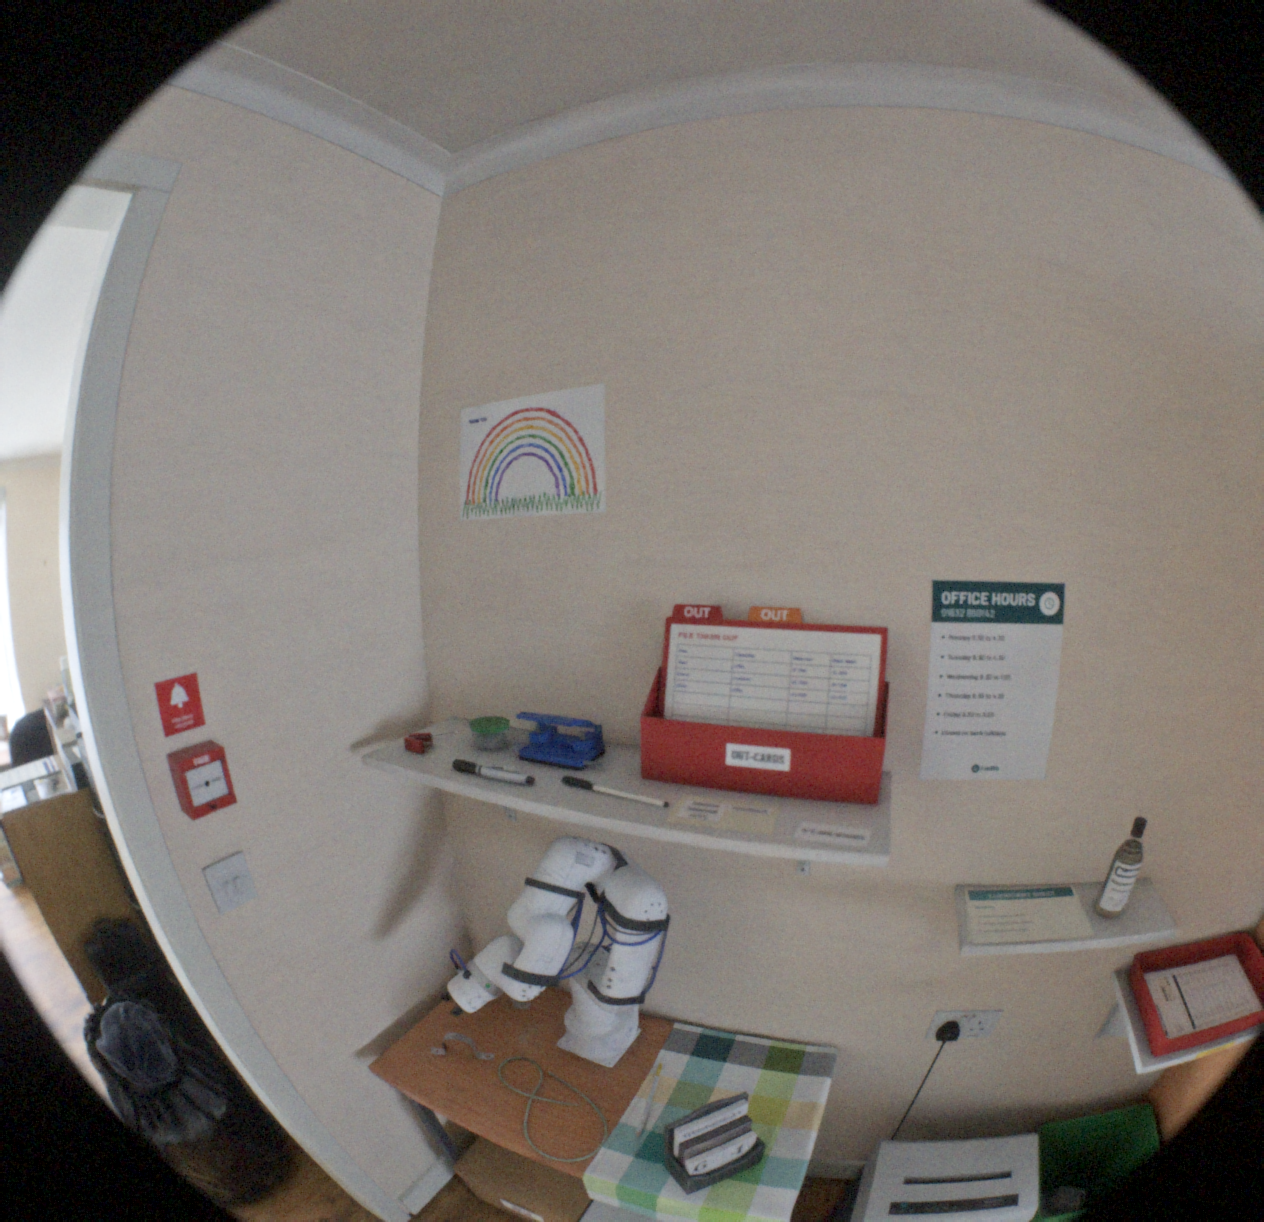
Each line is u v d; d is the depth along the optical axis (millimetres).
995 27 341
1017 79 447
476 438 980
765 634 804
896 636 777
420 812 1081
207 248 497
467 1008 748
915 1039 837
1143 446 583
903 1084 857
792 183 707
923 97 568
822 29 476
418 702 1084
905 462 735
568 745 909
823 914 875
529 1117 718
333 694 877
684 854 953
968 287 647
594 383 884
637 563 904
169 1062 625
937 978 810
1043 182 543
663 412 851
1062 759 698
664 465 864
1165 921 513
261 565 726
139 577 520
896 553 760
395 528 1002
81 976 767
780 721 784
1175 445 556
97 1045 481
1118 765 659
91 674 438
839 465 771
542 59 579
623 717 953
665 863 969
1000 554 703
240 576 690
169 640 573
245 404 653
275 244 613
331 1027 762
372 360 884
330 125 593
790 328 760
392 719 1015
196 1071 684
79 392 374
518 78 625
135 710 514
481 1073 817
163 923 488
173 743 573
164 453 534
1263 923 474
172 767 551
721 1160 579
